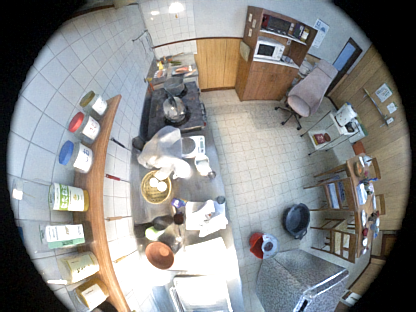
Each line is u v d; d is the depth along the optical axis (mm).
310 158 1624
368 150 1288
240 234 1327
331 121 1919
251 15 681
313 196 1422
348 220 1187
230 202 1465
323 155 1637
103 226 216
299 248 1183
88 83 293
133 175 668
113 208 436
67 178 221
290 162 1612
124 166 599
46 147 141
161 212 660
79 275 91
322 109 2033
